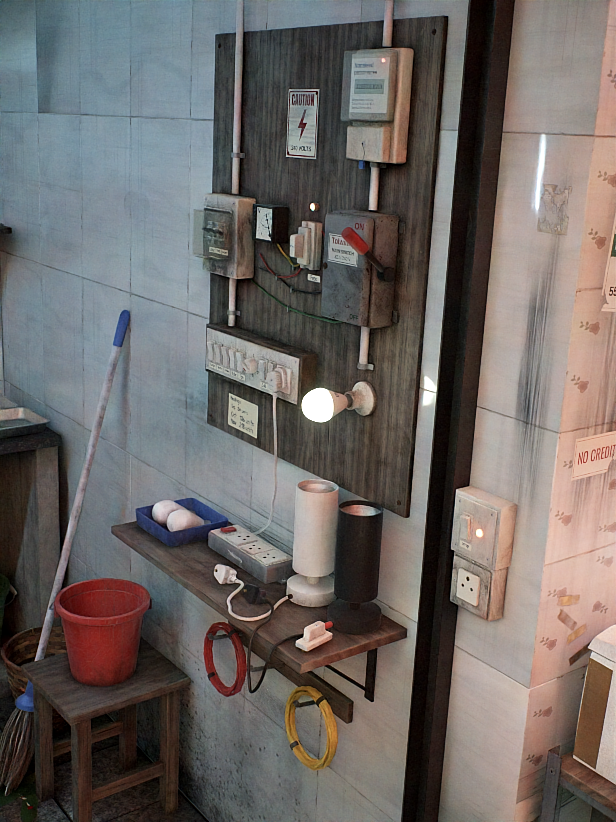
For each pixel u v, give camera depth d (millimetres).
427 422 1832
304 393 2054
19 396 3448
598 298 1569
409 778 1950
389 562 1968
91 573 3141
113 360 2716
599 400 1634
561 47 1499
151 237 2570
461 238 1686
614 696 1663
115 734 2868
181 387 2541
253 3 2099
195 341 2458
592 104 1468
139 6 2476
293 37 1986
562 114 1512
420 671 1893
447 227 1731
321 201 1979
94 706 2501
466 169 1655
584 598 1744
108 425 2911
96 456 3003
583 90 1477
